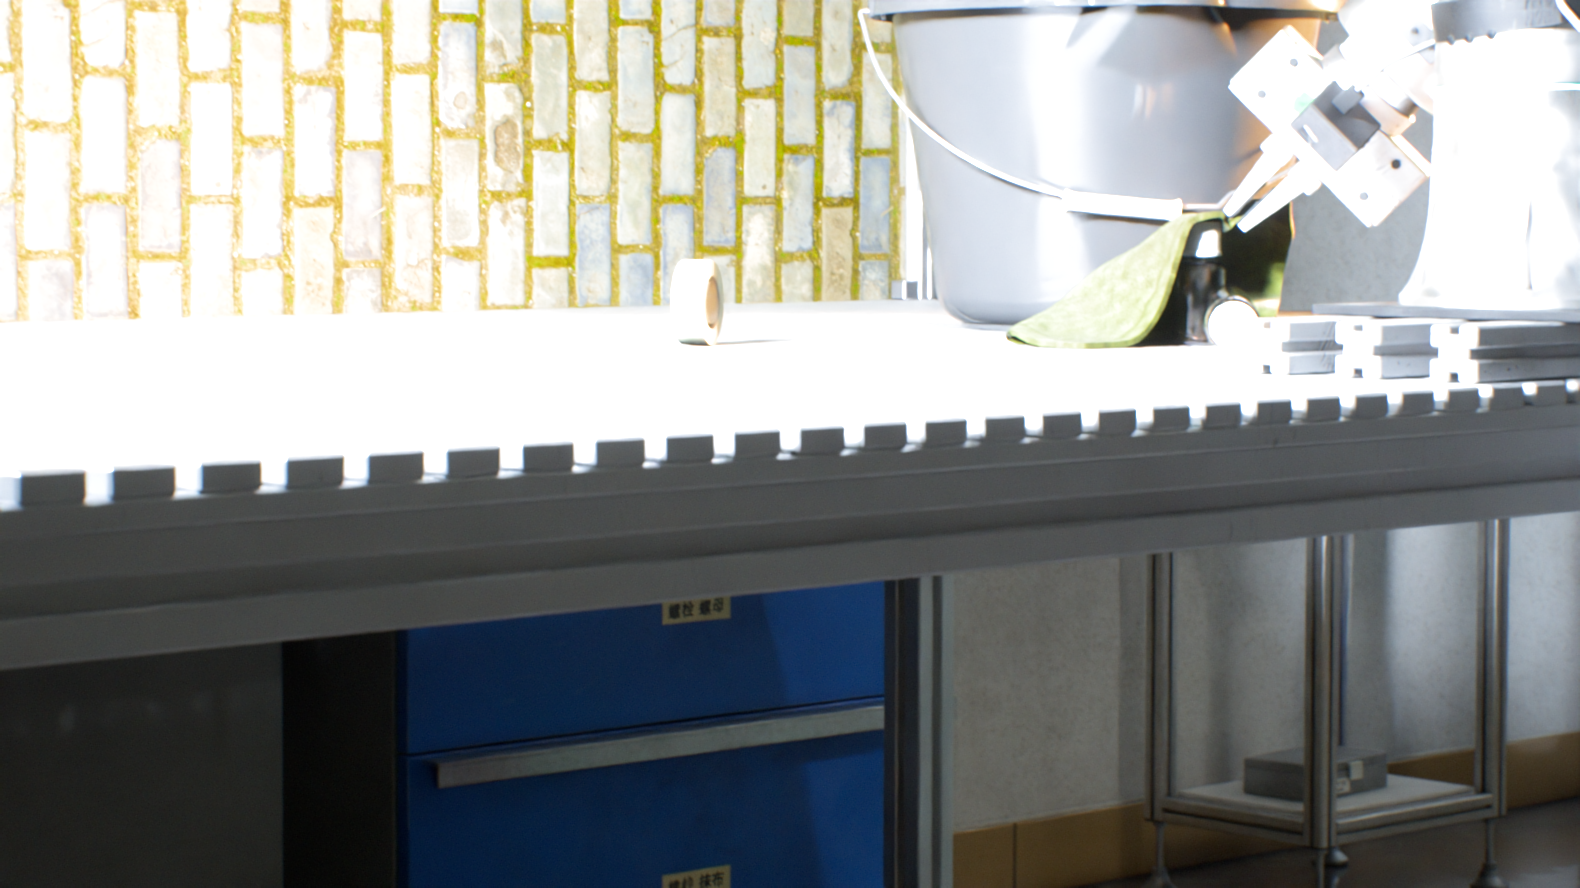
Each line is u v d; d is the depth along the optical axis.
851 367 2.101
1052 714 4.737
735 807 3.751
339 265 3.003
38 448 1.435
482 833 3.532
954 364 2.140
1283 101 2.353
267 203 2.951
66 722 3.273
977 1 2.576
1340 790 4.668
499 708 3.537
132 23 2.856
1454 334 1.934
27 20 2.792
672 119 3.244
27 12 2.791
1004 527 1.684
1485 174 2.037
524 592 1.481
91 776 3.294
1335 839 4.528
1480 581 4.736
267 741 3.419
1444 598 5.276
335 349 2.325
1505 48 2.027
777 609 3.775
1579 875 4.887
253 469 1.374
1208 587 4.930
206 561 1.374
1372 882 4.829
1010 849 4.685
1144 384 1.928
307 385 1.891
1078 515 1.724
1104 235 2.600
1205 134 2.597
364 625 1.426
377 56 3.019
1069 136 2.588
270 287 2.957
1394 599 5.199
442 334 2.576
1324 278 5.058
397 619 1.437
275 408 1.690
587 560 1.517
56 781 3.270
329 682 3.550
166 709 3.343
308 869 3.590
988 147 2.618
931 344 2.423
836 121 3.383
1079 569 4.757
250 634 1.390
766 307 3.203
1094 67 2.573
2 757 3.232
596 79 3.181
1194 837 4.923
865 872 3.880
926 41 2.646
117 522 1.335
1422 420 1.869
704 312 2.382
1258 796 4.675
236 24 2.922
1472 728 5.336
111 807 3.309
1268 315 2.406
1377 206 2.354
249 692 3.402
